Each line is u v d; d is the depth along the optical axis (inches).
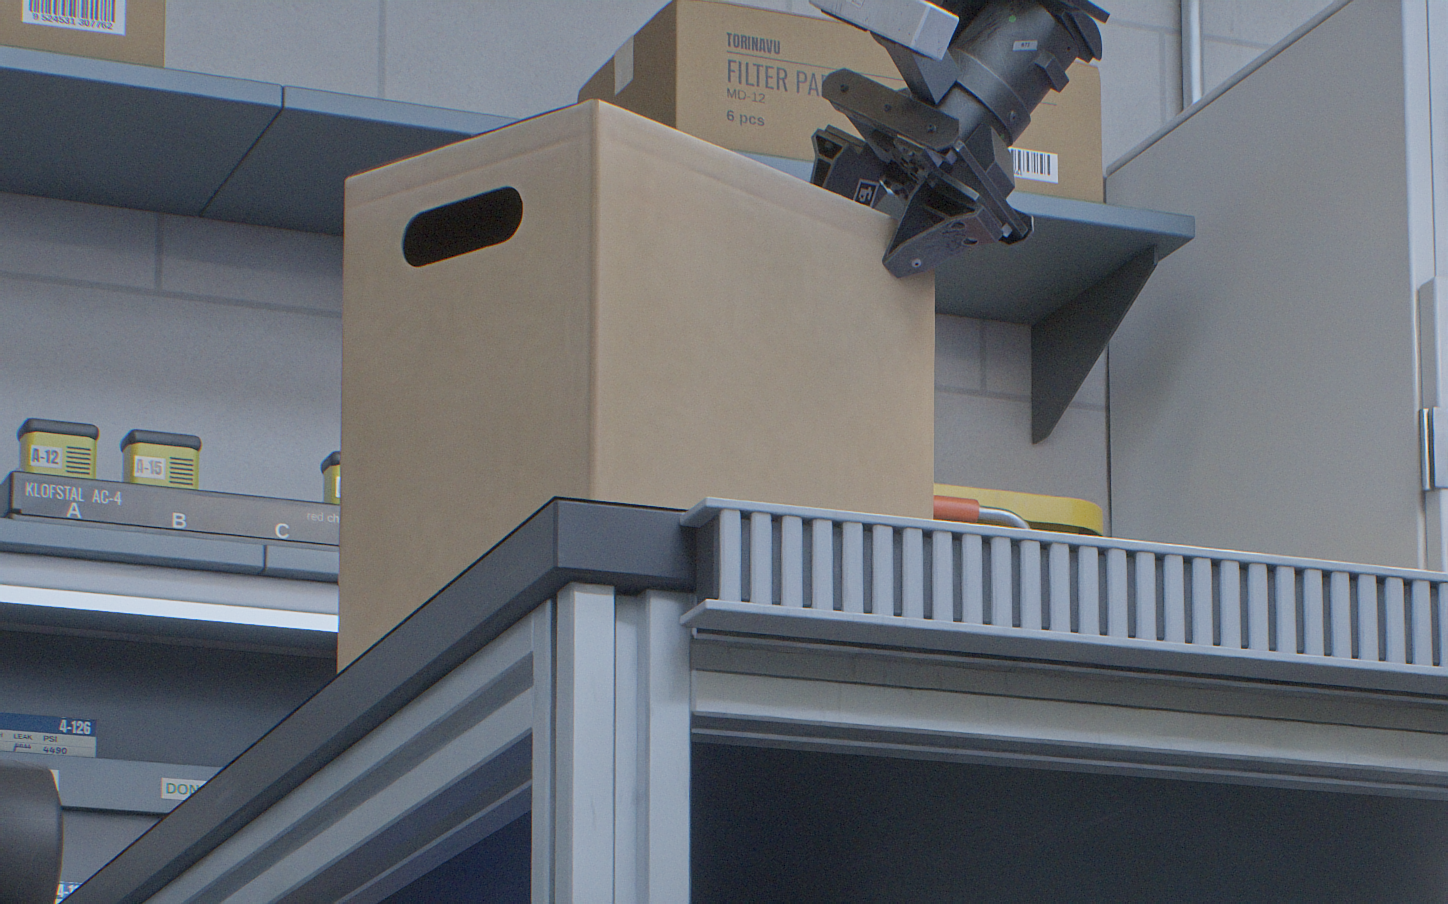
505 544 64.63
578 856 62.03
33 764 125.35
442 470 82.67
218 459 146.64
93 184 144.11
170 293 146.89
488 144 83.05
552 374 81.07
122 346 145.85
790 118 145.21
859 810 80.74
